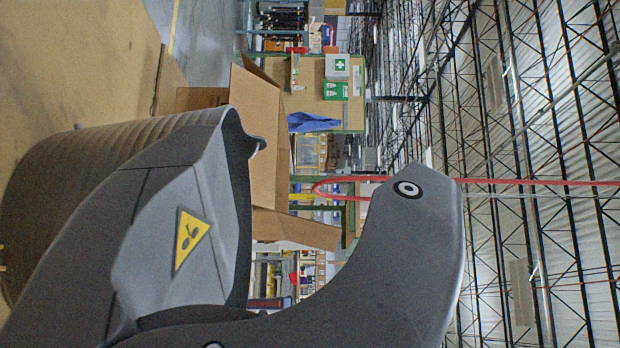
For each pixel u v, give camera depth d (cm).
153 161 12.3
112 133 48.3
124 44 73.0
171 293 12.7
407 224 10.5
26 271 42.9
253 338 8.0
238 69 90.5
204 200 13.2
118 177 11.5
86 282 8.9
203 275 14.6
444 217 10.9
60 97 54.9
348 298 8.6
